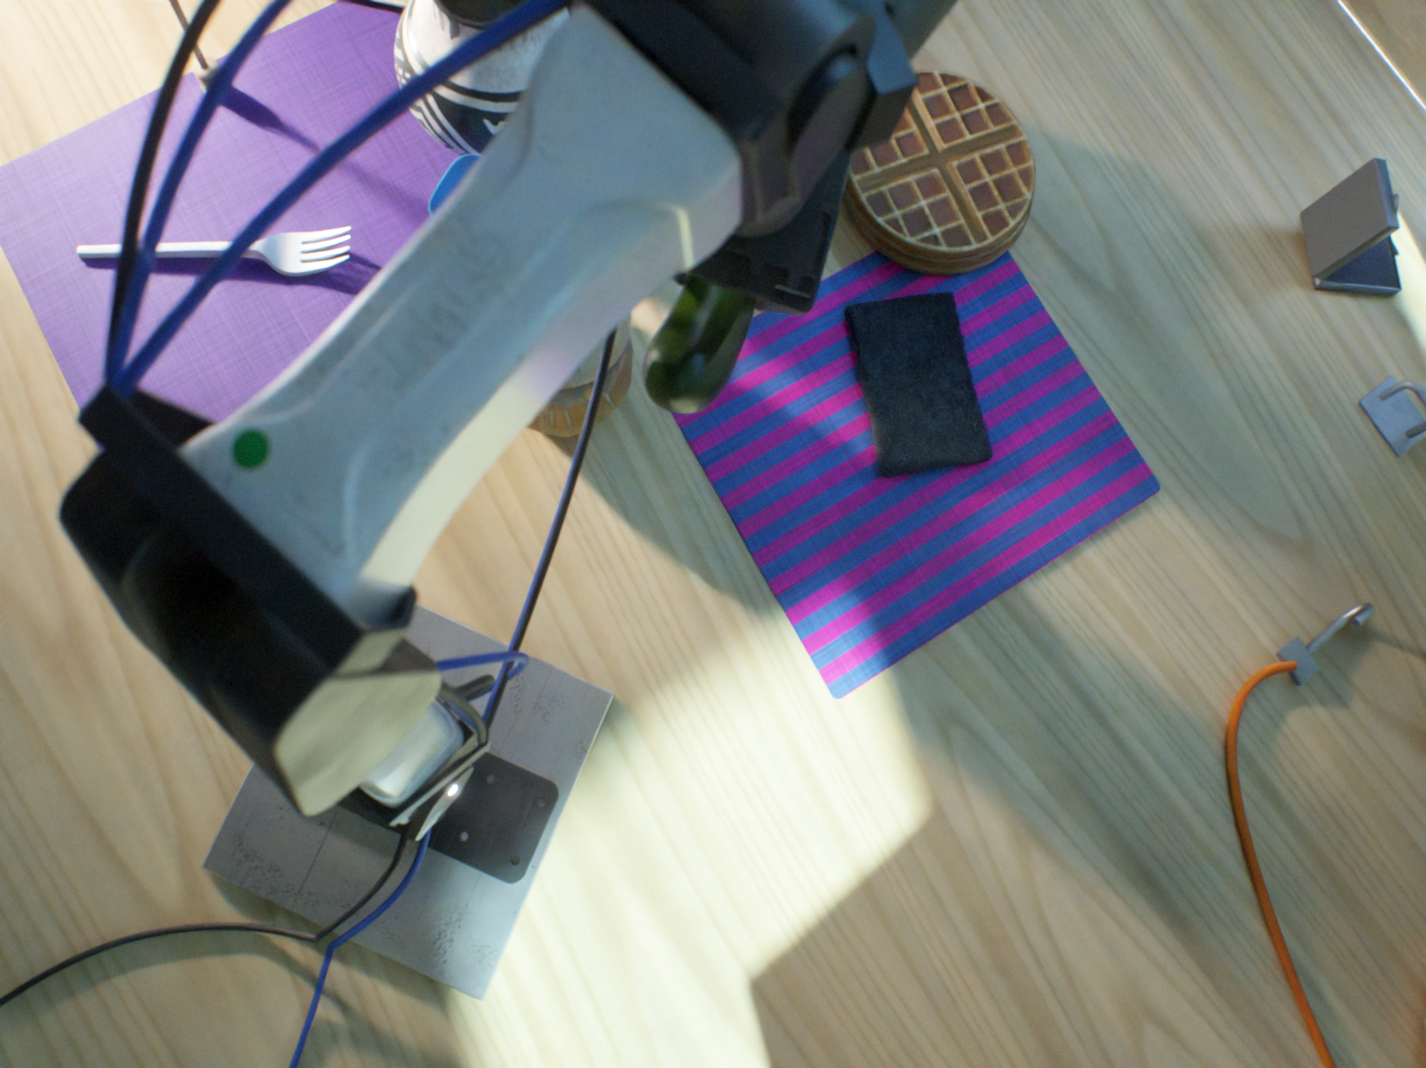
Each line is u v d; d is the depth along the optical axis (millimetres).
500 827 695
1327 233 890
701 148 280
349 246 806
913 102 875
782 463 810
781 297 494
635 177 279
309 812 340
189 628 318
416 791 552
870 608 789
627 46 283
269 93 831
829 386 833
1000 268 884
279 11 276
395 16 866
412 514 288
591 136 280
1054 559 821
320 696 266
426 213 823
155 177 799
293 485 271
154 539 267
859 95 318
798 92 289
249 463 271
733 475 802
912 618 791
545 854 705
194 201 798
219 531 261
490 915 690
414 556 307
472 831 692
